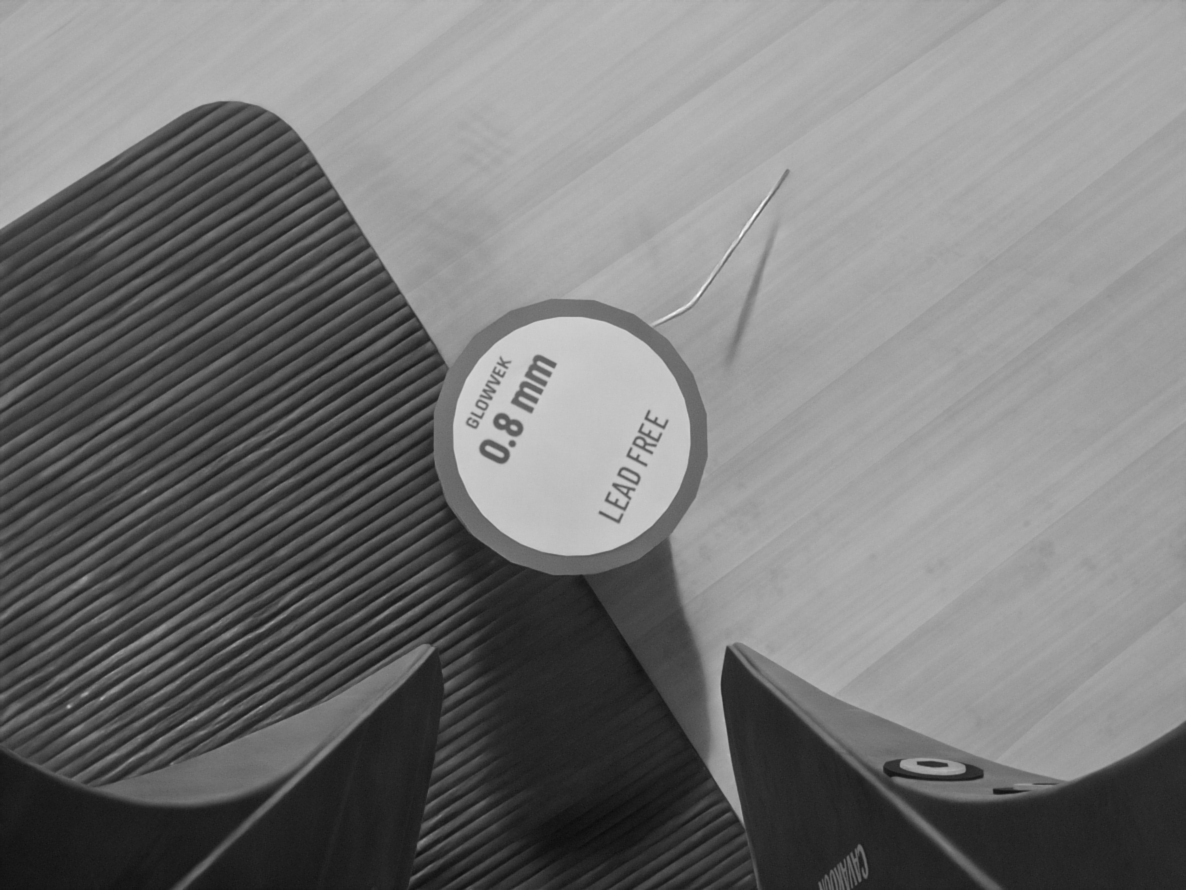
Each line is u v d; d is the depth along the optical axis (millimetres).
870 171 214
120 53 206
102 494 205
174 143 203
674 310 214
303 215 204
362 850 100
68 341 204
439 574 209
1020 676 221
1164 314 218
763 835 119
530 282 212
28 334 203
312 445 207
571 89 210
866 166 214
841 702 104
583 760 212
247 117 203
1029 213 216
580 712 212
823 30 212
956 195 215
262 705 209
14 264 202
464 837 212
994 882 59
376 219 210
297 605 208
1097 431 219
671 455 177
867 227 215
